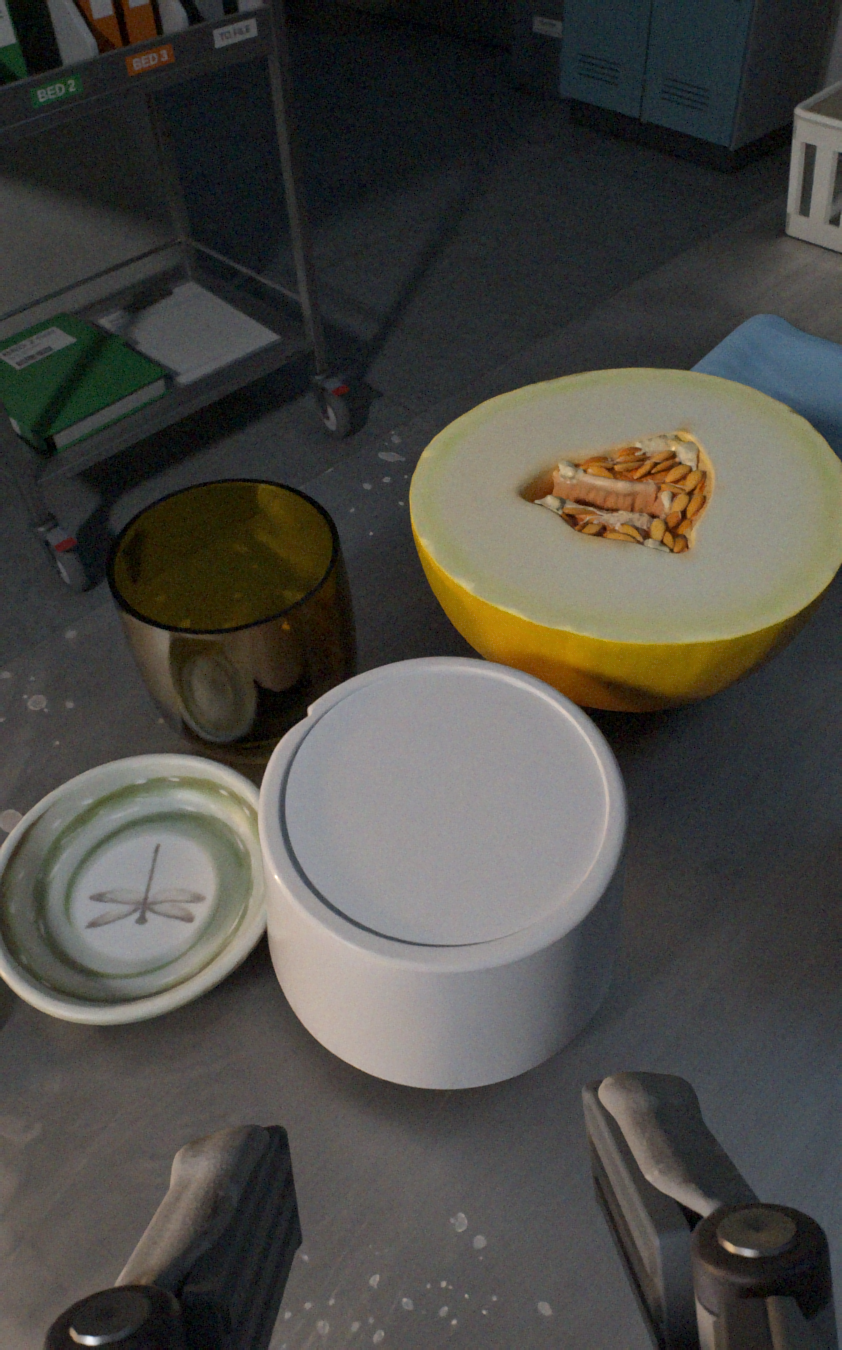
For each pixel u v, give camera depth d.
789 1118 0.283
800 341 0.540
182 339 1.781
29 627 1.593
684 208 2.556
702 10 2.415
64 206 1.820
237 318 1.825
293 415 1.971
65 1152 0.280
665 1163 0.098
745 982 0.310
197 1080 0.293
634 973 0.313
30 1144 0.281
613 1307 0.252
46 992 0.289
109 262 1.951
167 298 1.881
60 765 0.370
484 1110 0.286
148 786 0.345
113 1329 0.079
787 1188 0.271
